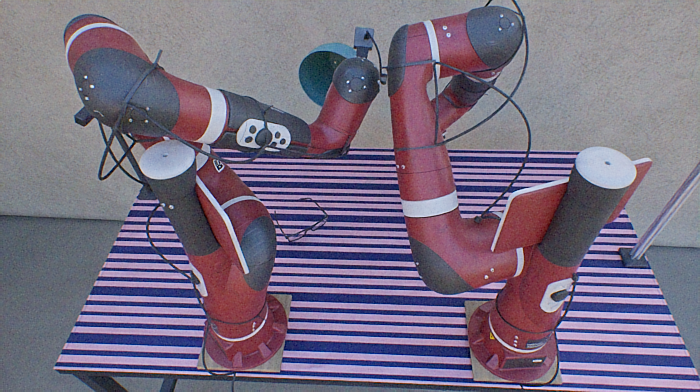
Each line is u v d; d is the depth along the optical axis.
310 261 1.311
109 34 0.660
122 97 0.599
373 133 1.865
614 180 0.651
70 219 2.482
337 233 1.373
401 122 0.818
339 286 1.255
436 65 0.795
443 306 1.209
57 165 2.162
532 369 1.073
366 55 1.016
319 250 1.335
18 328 2.075
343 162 1.570
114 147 2.041
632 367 1.095
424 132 0.811
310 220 1.408
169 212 0.753
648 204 2.060
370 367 1.108
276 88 1.732
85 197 2.333
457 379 1.085
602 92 1.640
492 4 1.430
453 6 1.444
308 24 1.526
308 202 1.456
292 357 1.129
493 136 1.829
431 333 1.161
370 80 0.861
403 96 0.802
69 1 1.531
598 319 1.176
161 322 1.198
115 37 0.658
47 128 1.984
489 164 1.548
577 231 0.738
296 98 1.761
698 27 1.439
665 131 1.749
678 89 1.609
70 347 1.160
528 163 1.547
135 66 0.615
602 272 1.266
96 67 0.600
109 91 0.593
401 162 0.843
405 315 1.195
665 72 1.563
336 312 1.205
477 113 1.750
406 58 0.790
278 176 1.534
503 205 1.429
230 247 0.747
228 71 1.691
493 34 0.771
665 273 2.182
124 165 2.127
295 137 0.820
